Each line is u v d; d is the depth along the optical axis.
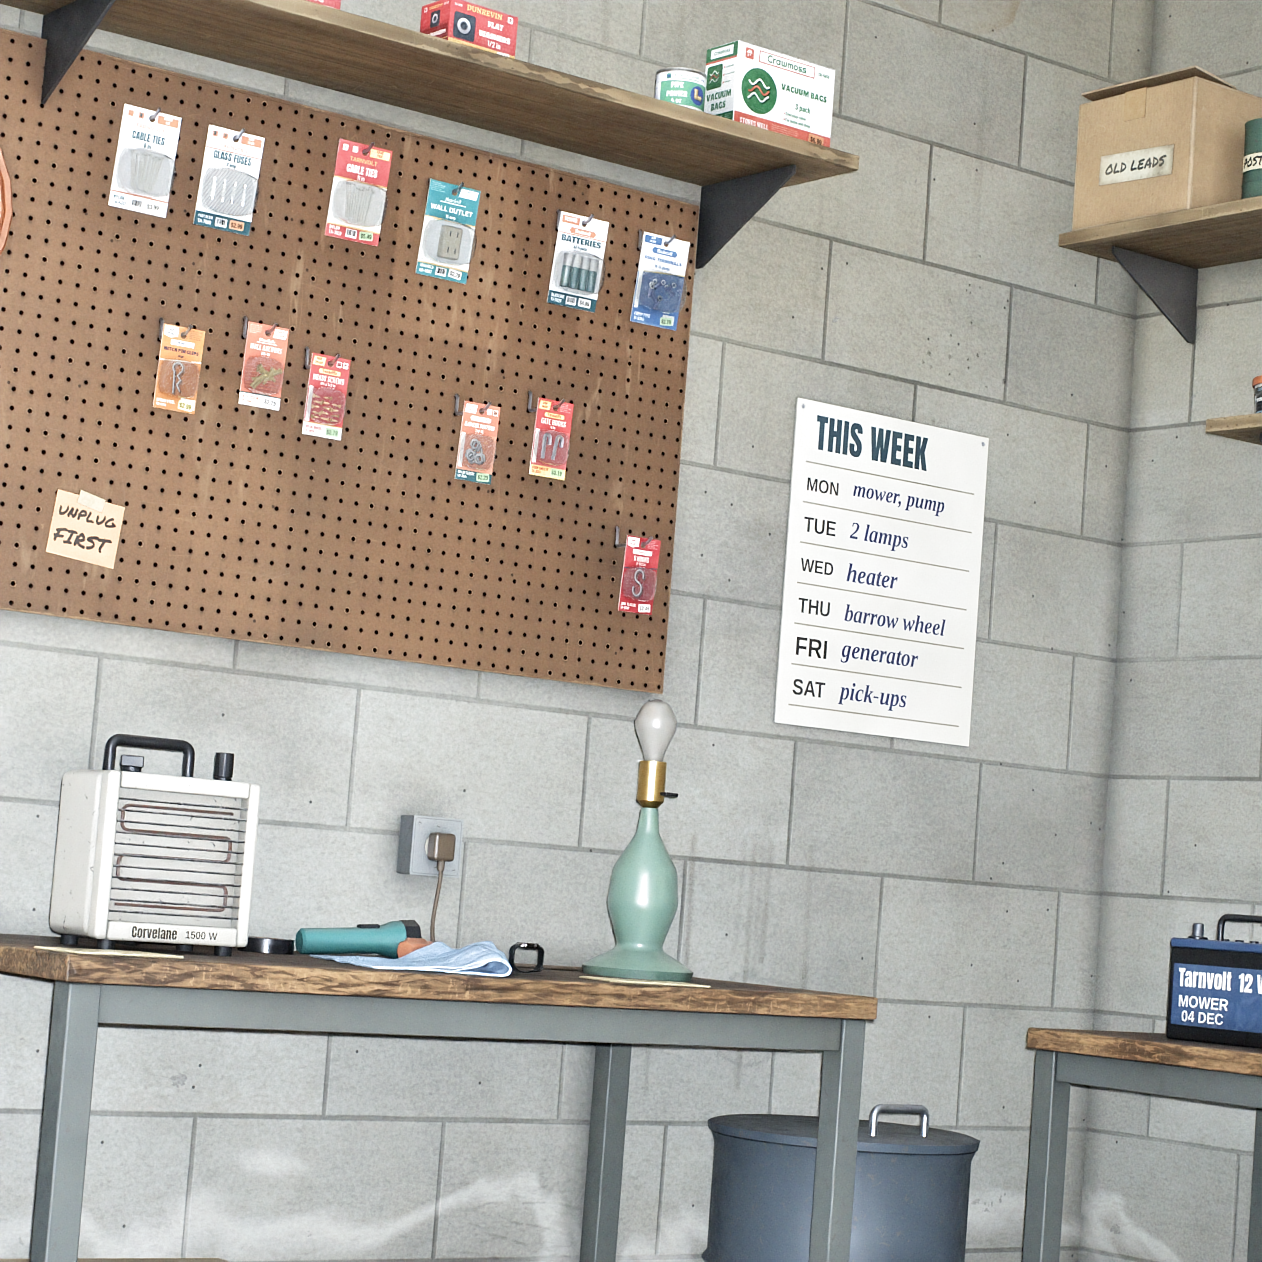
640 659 4.370
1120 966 4.929
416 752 4.153
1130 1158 4.859
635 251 4.386
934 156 4.797
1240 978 4.162
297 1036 4.022
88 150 3.840
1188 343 4.969
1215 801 4.801
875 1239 4.068
